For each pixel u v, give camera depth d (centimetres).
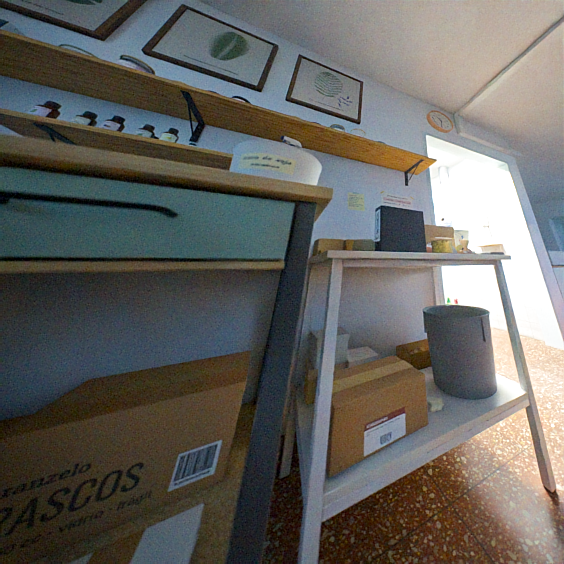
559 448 64.0
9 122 51.3
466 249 69.9
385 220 71.8
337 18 117.0
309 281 77.4
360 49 133.7
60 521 28.9
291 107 109.9
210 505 33.4
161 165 24.8
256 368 65.1
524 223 178.0
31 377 47.2
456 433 46.3
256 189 29.3
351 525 45.6
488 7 113.1
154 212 24.3
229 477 37.9
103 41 80.3
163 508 33.1
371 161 117.6
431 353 66.9
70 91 69.4
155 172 24.2
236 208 28.5
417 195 129.0
